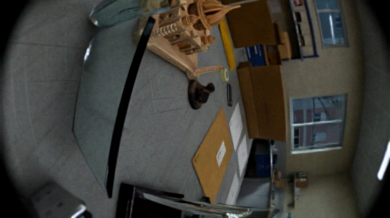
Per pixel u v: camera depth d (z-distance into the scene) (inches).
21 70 4.96
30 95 5.48
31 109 5.51
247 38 39.12
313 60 115.02
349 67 103.11
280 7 108.91
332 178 137.35
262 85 38.85
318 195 128.02
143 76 13.05
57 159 6.51
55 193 4.96
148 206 10.58
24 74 5.13
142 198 9.93
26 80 5.26
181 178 16.38
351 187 114.59
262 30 36.87
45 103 6.25
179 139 16.80
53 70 6.66
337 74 110.10
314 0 94.55
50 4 5.89
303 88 126.77
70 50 7.55
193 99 18.96
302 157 149.44
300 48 104.74
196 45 15.56
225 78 29.39
